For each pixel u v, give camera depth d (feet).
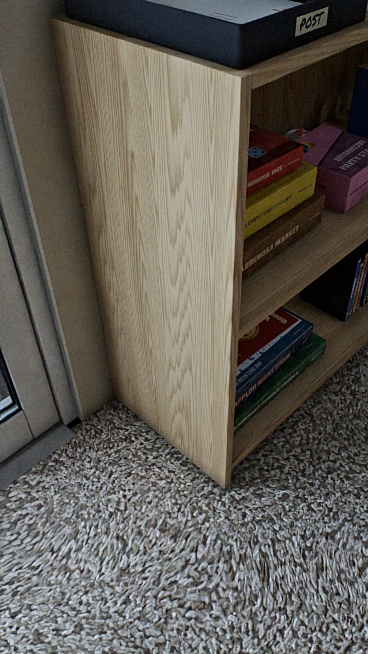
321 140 3.688
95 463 3.861
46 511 3.609
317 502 3.613
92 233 3.208
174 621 3.110
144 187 2.615
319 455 3.867
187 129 2.207
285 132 4.178
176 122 2.232
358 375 4.380
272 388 3.844
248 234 2.962
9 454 3.843
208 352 2.956
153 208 2.649
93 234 3.205
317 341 4.154
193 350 3.059
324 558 3.348
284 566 3.319
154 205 2.631
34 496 3.688
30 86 2.569
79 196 3.093
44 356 3.591
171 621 3.111
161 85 2.185
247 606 3.160
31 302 3.281
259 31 1.905
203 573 3.301
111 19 2.255
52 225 3.056
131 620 3.119
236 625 3.088
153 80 2.203
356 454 3.865
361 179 3.455
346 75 4.401
